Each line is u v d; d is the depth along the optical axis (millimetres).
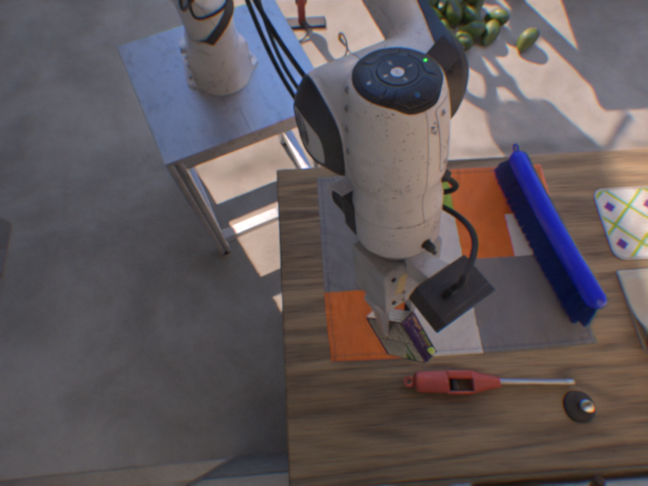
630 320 745
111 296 1557
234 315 1539
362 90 317
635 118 1862
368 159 343
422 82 314
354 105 325
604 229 803
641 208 817
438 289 415
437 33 410
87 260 1604
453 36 411
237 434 1404
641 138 1827
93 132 1799
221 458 1379
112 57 1937
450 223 802
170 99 1062
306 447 667
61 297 1554
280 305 1555
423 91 312
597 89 1914
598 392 703
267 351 1497
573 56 1978
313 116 387
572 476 726
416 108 312
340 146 379
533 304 751
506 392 700
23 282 1571
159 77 1085
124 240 1633
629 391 704
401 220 387
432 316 415
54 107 1838
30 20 2002
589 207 819
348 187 460
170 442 1393
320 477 653
